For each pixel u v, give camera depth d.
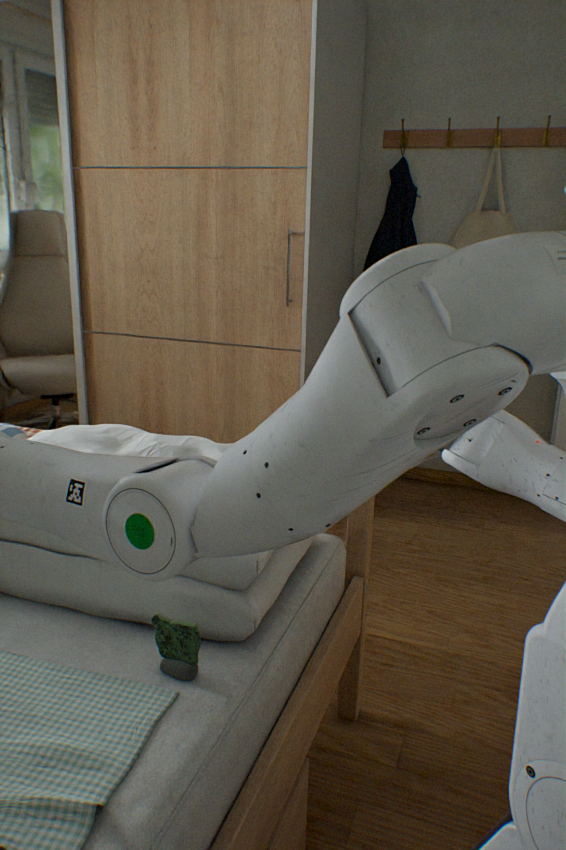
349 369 0.441
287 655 1.222
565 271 0.409
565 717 0.567
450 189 3.070
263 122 2.584
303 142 2.553
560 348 0.422
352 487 0.461
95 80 2.769
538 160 2.919
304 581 1.397
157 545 0.534
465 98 2.951
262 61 2.525
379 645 2.129
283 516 0.479
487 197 3.026
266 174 2.633
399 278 0.429
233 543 0.511
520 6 2.791
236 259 2.769
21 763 0.912
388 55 3.009
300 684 1.286
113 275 2.985
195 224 2.789
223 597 1.143
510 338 0.405
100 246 2.968
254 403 2.918
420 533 2.896
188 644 1.063
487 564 2.648
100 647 1.163
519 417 3.237
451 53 2.923
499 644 2.149
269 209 2.667
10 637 1.185
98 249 2.976
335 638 1.448
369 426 0.432
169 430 3.103
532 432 0.883
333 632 1.450
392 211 3.108
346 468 0.450
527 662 0.596
